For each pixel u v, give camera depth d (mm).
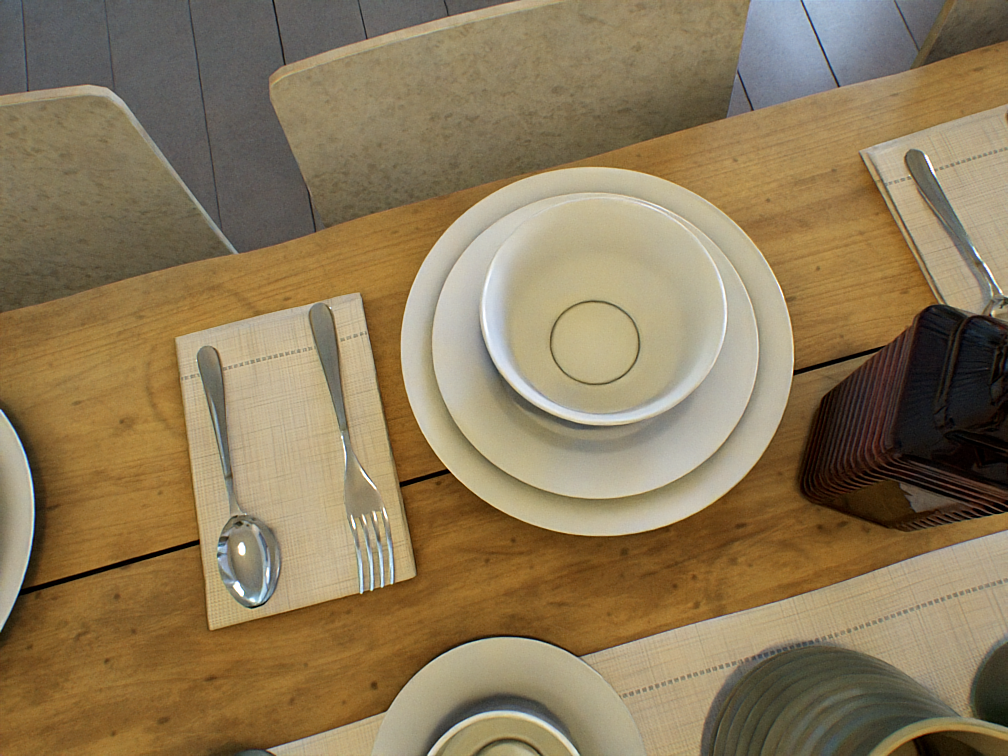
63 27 1577
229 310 549
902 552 480
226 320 547
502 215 538
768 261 541
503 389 508
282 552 493
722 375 493
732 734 406
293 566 490
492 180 658
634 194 537
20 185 578
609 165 569
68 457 522
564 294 512
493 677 454
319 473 506
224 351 534
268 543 490
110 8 1587
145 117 1505
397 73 540
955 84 576
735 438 484
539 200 540
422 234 560
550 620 477
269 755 457
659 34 556
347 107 552
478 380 502
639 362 499
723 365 496
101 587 496
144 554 501
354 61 521
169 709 473
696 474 479
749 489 495
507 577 486
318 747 461
